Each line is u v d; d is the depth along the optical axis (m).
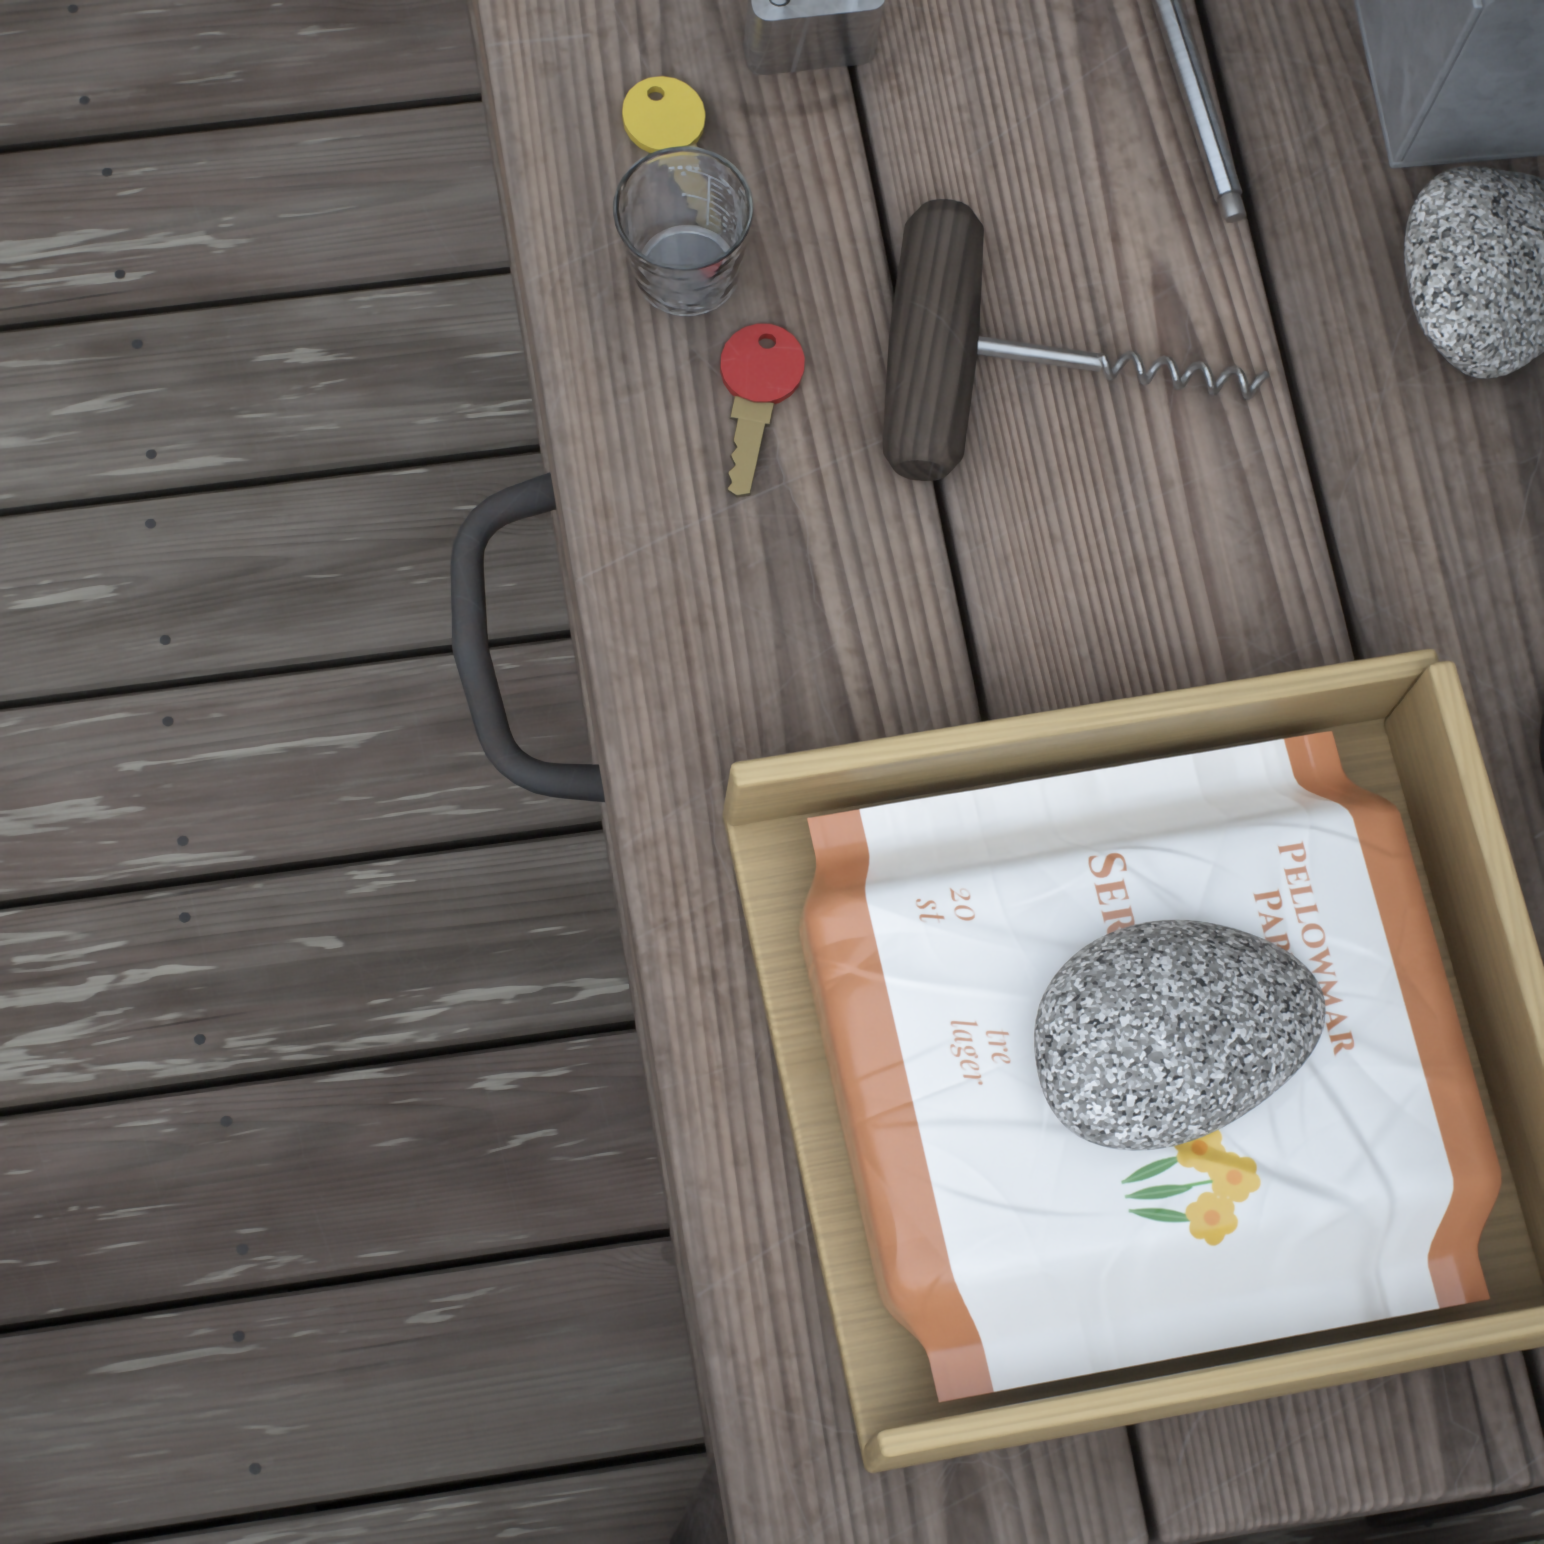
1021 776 0.943
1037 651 0.969
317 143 1.986
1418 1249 0.889
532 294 0.996
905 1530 0.886
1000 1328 0.876
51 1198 1.776
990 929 0.890
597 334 0.992
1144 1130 0.850
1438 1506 1.619
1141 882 0.896
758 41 1.005
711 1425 0.908
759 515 0.977
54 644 1.875
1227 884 0.898
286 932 1.830
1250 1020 0.859
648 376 0.989
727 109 1.019
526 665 1.889
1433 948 0.900
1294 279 1.012
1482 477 0.994
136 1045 1.805
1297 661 0.973
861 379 0.993
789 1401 0.895
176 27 2.004
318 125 1.990
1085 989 0.858
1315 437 0.996
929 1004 0.883
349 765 1.863
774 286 1.001
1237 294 1.010
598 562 0.969
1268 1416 0.902
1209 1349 0.880
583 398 0.985
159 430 1.920
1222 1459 0.897
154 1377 1.749
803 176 1.013
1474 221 0.982
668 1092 0.920
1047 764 0.936
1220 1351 0.898
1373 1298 0.887
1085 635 0.971
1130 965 0.861
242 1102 1.799
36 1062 1.799
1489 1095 0.925
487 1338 1.765
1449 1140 0.880
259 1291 1.785
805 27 0.999
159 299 1.947
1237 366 0.993
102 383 1.928
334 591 1.895
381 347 1.945
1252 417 0.997
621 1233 1.790
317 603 1.892
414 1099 1.805
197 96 1.990
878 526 0.978
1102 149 1.023
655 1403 1.760
